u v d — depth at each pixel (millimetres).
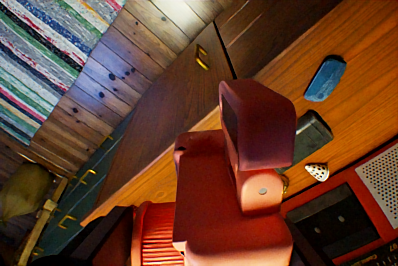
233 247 60
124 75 1013
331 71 230
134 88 1055
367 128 301
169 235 86
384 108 280
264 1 430
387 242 235
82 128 1189
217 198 81
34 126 1164
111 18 856
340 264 261
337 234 308
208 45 555
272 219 69
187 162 107
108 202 387
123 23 875
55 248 656
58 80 1007
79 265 52
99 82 1029
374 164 307
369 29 217
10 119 1129
